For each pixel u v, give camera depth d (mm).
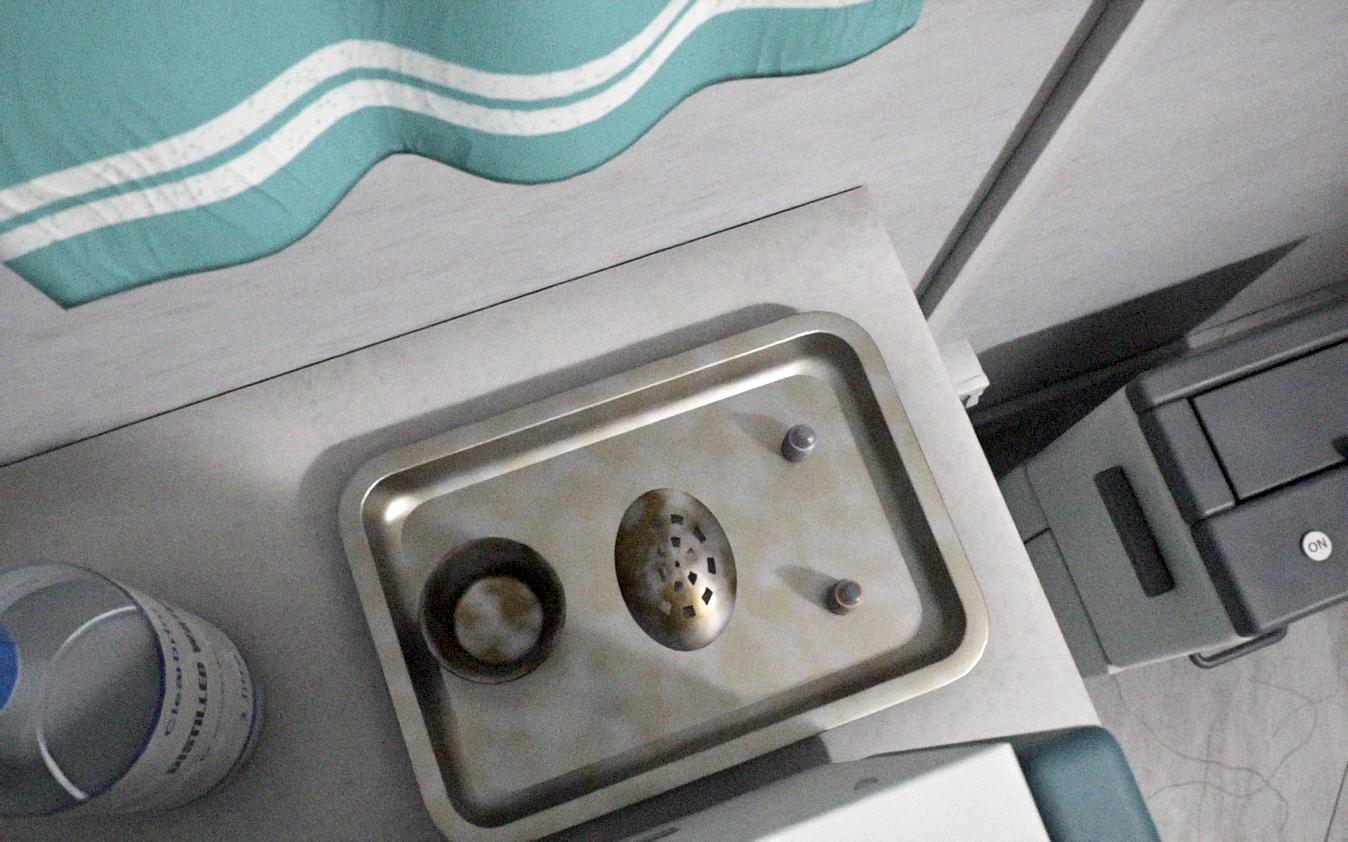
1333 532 1017
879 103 610
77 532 632
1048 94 672
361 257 569
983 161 732
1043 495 1300
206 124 292
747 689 620
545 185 567
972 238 828
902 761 387
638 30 303
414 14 283
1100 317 1245
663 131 559
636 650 623
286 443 648
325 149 329
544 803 594
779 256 684
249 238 339
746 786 612
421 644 618
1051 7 578
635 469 647
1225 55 709
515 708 614
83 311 525
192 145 296
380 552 623
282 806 602
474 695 615
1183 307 1347
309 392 655
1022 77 640
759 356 651
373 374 659
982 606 615
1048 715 626
